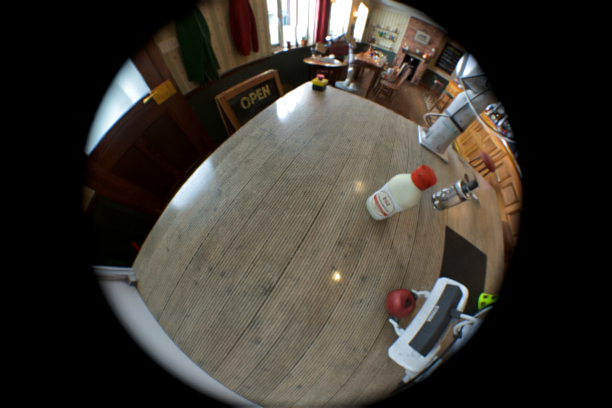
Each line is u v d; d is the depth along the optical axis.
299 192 0.345
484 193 0.365
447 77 2.600
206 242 0.283
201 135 1.087
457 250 0.264
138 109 0.463
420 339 0.091
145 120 0.550
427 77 3.187
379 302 0.232
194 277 0.245
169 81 0.538
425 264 0.261
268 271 0.264
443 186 0.368
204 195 0.337
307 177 0.364
